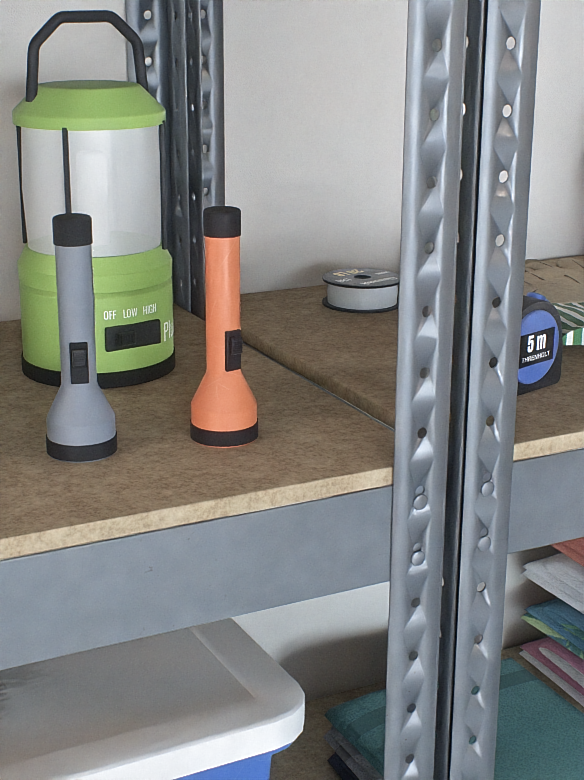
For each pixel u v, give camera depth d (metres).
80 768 0.805
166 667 0.926
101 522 0.726
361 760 1.198
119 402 0.920
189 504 0.749
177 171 1.145
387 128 1.253
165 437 0.853
